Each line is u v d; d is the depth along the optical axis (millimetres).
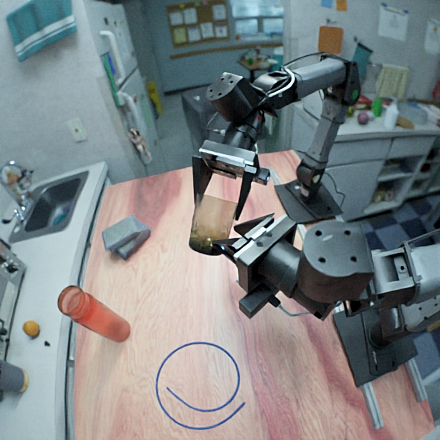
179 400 413
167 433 360
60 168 1020
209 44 3732
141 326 541
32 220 868
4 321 472
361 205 1515
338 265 173
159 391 428
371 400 336
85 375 450
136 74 1395
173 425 373
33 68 637
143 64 3184
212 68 4112
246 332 510
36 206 912
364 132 1030
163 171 1949
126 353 493
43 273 636
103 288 624
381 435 283
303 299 243
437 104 1336
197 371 458
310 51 1071
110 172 1110
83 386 429
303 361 445
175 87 4287
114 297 603
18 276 594
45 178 1038
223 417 382
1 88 634
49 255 687
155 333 527
